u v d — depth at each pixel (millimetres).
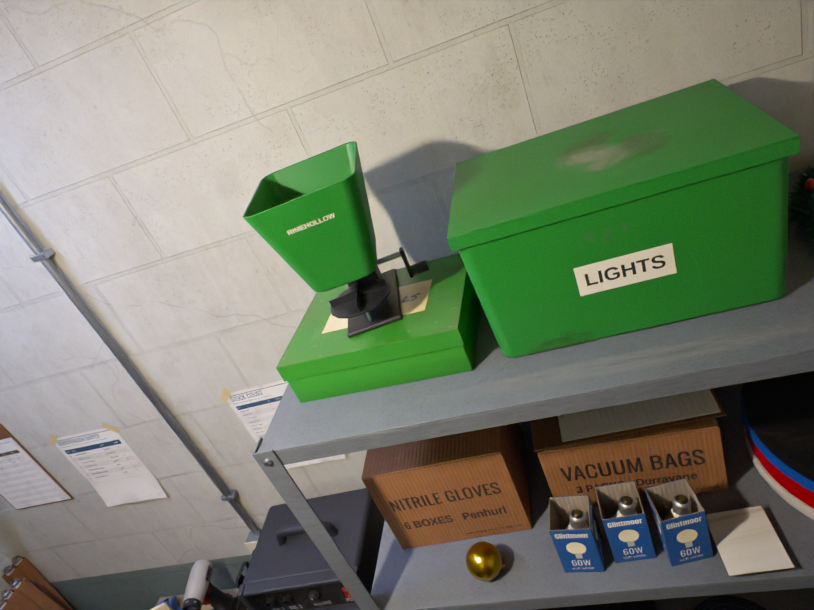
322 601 1346
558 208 703
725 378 705
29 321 1397
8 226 1255
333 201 739
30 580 1979
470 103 1001
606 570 993
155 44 1011
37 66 1058
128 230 1224
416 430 815
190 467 1622
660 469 1027
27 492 1766
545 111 993
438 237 1146
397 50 969
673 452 1001
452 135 1034
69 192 1191
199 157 1115
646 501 1071
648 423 1002
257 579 1346
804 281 766
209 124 1077
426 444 1085
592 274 754
